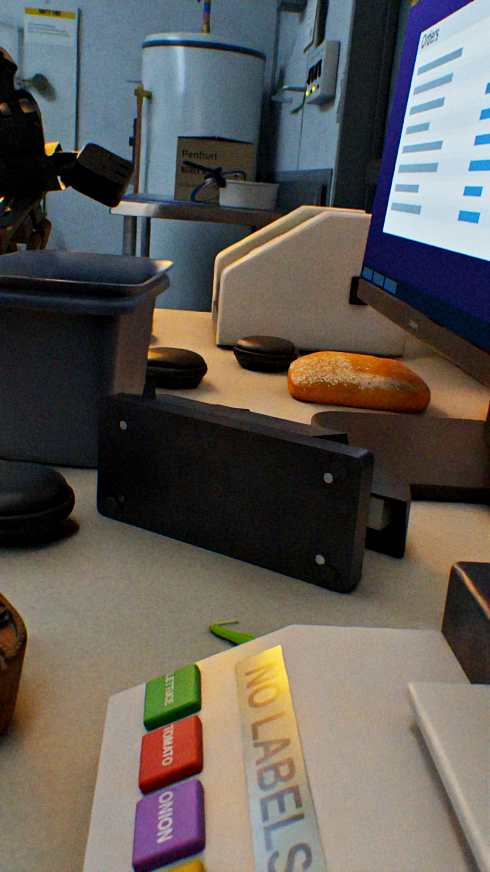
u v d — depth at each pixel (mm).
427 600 487
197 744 271
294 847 221
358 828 222
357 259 1133
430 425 813
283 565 502
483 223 584
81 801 311
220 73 3874
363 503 475
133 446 540
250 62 3942
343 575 483
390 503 543
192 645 419
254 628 440
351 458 465
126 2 4363
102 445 553
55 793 314
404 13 2251
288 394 940
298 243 1122
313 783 241
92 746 341
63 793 315
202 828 238
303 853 218
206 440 511
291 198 3173
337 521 477
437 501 647
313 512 484
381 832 222
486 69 620
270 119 4550
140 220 4160
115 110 4492
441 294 653
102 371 624
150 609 450
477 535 588
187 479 524
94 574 484
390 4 2305
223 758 265
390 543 548
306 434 513
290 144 3653
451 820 228
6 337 619
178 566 502
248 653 314
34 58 4383
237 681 300
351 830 222
